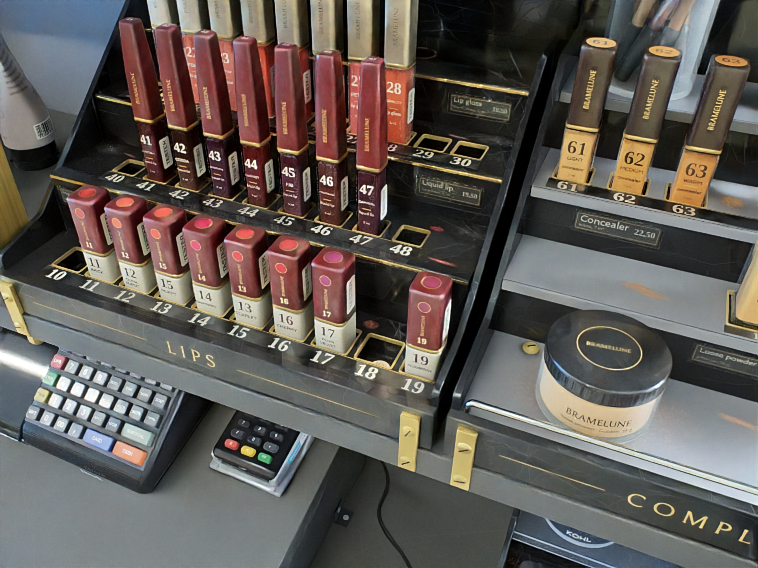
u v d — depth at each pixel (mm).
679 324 379
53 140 657
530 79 461
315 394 411
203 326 438
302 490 695
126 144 533
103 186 483
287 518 676
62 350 735
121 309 448
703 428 374
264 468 676
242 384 434
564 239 438
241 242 404
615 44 386
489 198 435
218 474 713
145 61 441
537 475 374
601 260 426
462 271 410
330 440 428
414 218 455
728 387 391
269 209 462
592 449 362
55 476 722
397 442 404
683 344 387
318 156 423
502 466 381
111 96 514
